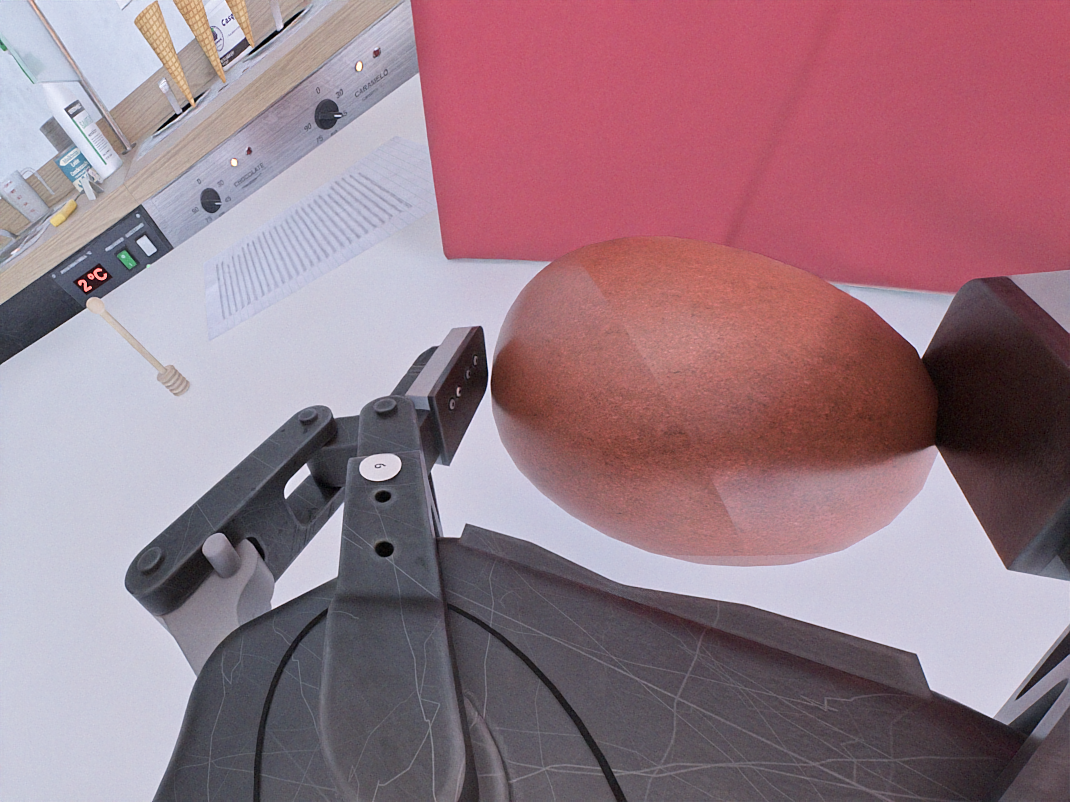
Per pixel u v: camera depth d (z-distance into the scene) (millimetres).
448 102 190
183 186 690
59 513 313
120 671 196
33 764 190
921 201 123
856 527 61
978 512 51
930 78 109
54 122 890
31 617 253
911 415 58
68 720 194
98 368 472
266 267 412
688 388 64
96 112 1116
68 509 310
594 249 88
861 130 121
